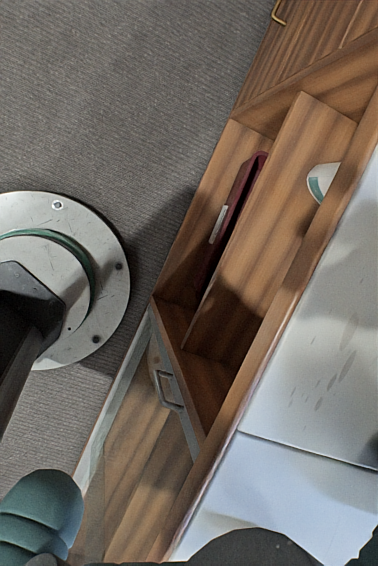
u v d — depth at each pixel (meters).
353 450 0.393
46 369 1.145
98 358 1.165
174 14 0.992
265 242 0.699
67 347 1.093
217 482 0.372
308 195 0.694
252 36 1.037
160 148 1.061
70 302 0.971
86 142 1.025
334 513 0.408
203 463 0.380
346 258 0.342
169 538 0.386
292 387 0.363
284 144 0.665
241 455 0.370
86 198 1.056
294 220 0.700
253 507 0.387
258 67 0.894
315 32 0.629
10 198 0.980
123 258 1.064
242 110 0.884
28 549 0.067
